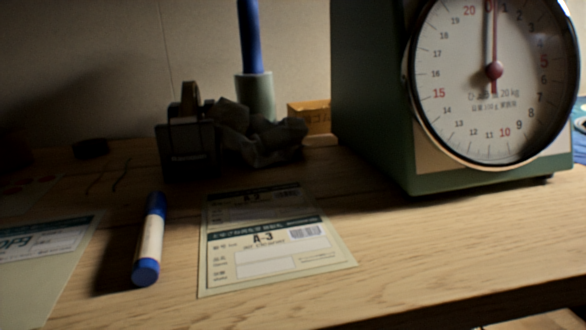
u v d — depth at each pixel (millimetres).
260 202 368
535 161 363
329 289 241
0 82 573
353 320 216
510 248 274
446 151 328
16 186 445
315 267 263
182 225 333
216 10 599
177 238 312
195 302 236
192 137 416
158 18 586
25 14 547
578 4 731
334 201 364
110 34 580
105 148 556
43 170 498
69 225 342
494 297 234
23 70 573
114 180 449
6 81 574
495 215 322
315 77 675
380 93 367
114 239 316
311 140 569
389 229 309
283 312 224
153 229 294
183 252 291
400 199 361
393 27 325
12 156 497
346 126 478
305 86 677
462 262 261
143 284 251
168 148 415
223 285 249
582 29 754
